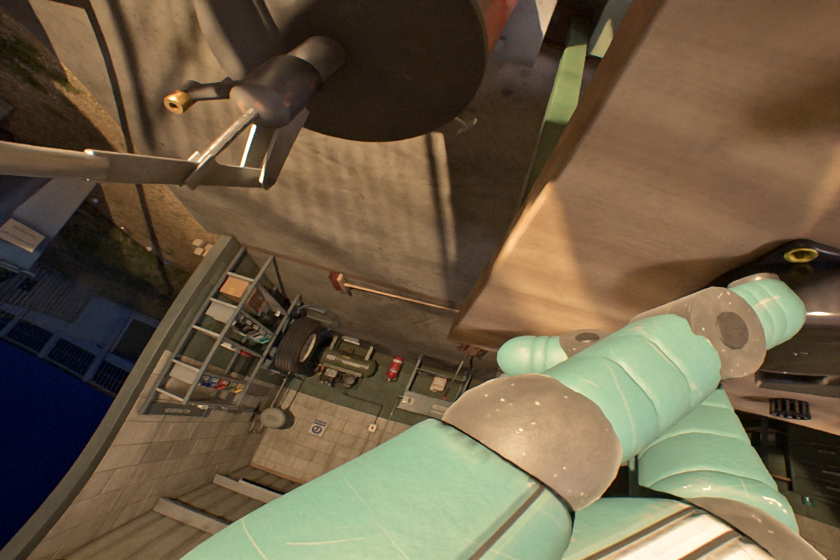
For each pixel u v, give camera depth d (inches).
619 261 6.65
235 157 69.68
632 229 5.69
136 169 8.24
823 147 3.21
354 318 169.03
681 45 2.83
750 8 2.42
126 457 90.90
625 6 22.62
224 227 108.40
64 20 44.39
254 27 13.47
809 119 3.02
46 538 73.67
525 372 3.82
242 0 12.32
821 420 12.78
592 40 26.06
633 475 2.69
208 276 107.90
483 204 63.05
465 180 58.42
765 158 3.58
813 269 4.51
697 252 5.63
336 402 225.03
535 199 6.10
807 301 4.36
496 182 56.70
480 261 82.88
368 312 151.67
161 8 38.68
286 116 12.21
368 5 11.56
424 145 53.37
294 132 14.17
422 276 100.26
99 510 86.10
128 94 57.26
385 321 157.64
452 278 95.93
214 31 14.16
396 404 226.99
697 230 5.15
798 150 3.33
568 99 21.42
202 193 89.87
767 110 3.08
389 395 229.41
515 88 39.52
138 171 8.33
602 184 4.99
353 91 16.02
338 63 13.85
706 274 6.10
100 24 43.34
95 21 43.07
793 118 3.06
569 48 25.05
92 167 6.83
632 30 3.07
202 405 107.27
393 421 221.81
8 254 81.28
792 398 11.13
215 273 111.06
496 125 45.88
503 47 24.41
